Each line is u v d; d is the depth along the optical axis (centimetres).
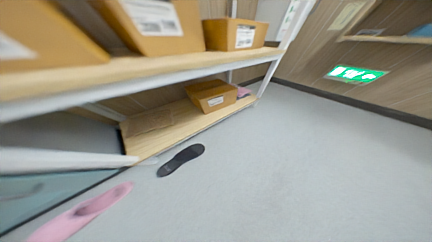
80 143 30.6
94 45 17.1
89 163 22.3
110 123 48.3
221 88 50.0
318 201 35.1
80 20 24.8
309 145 52.9
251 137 56.1
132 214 31.5
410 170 44.0
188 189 36.9
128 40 20.7
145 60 19.4
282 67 101.1
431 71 51.1
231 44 29.2
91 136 35.5
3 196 18.6
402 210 33.7
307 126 63.9
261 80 125.4
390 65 58.1
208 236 28.5
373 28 54.1
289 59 91.9
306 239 28.5
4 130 20.4
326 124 65.7
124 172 40.8
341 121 68.4
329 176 41.4
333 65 74.5
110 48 30.7
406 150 51.9
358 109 80.2
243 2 45.0
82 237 27.8
